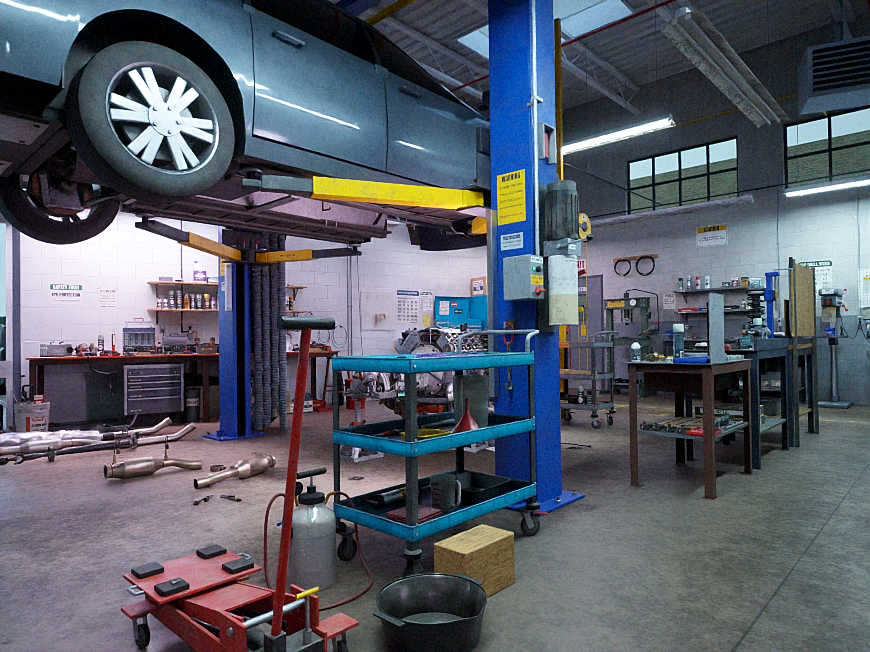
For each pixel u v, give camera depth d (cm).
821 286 796.8
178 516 316.3
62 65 226.5
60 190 358.0
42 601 213.7
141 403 658.7
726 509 315.3
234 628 148.4
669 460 441.9
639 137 975.8
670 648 175.6
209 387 740.1
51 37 223.2
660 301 950.6
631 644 178.2
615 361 1004.6
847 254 776.6
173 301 757.1
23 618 200.6
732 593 212.5
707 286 885.9
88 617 200.7
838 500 329.5
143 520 310.0
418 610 199.4
